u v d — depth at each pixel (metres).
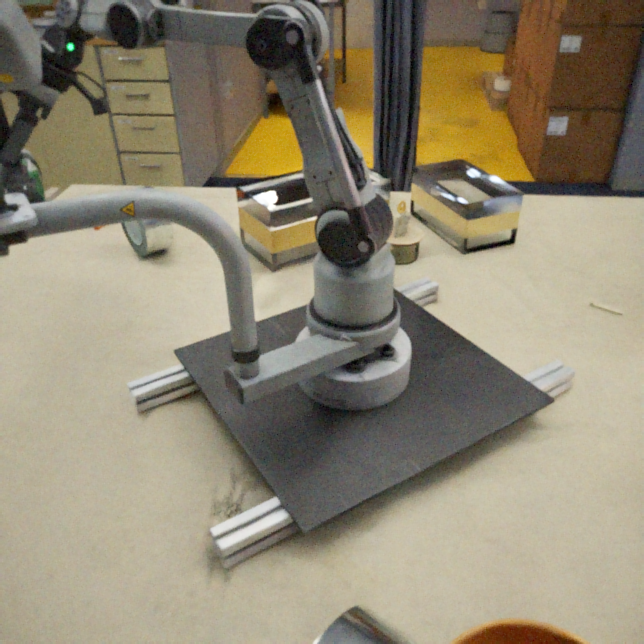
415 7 3.093
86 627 0.549
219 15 0.637
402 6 3.071
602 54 3.259
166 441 0.742
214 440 0.742
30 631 0.547
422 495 0.667
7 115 3.085
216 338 0.853
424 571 0.590
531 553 0.605
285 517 0.606
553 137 3.494
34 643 0.538
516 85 4.465
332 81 4.674
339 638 0.415
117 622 0.552
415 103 3.345
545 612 0.554
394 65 3.242
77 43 0.737
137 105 2.989
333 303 0.681
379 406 0.730
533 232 1.206
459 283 1.046
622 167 3.473
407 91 3.266
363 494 0.620
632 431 0.744
